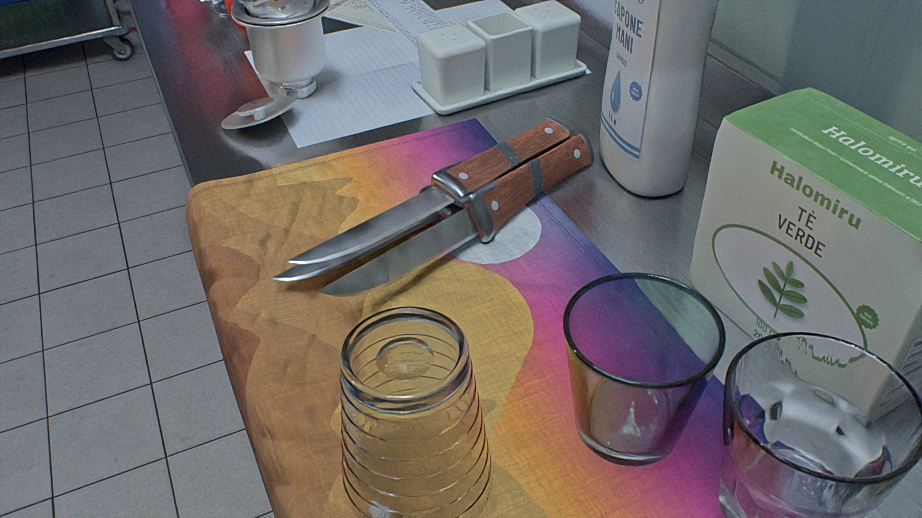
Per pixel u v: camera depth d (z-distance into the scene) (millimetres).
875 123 448
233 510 1393
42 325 1764
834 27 584
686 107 566
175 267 1902
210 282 571
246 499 1409
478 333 510
